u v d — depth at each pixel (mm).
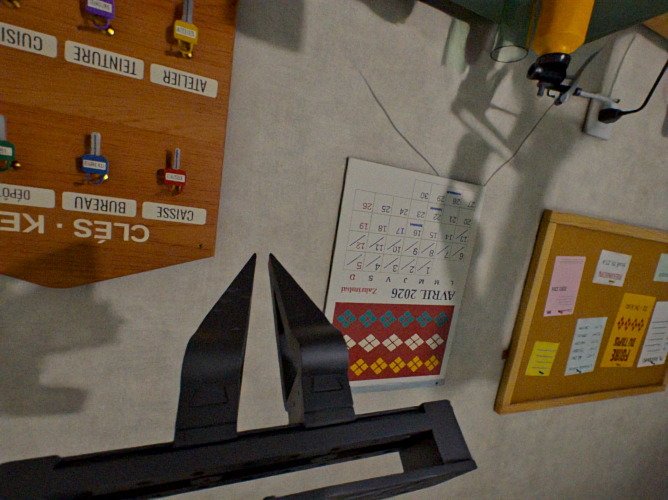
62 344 430
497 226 665
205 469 96
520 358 741
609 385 921
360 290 569
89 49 362
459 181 599
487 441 794
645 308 905
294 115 477
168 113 401
